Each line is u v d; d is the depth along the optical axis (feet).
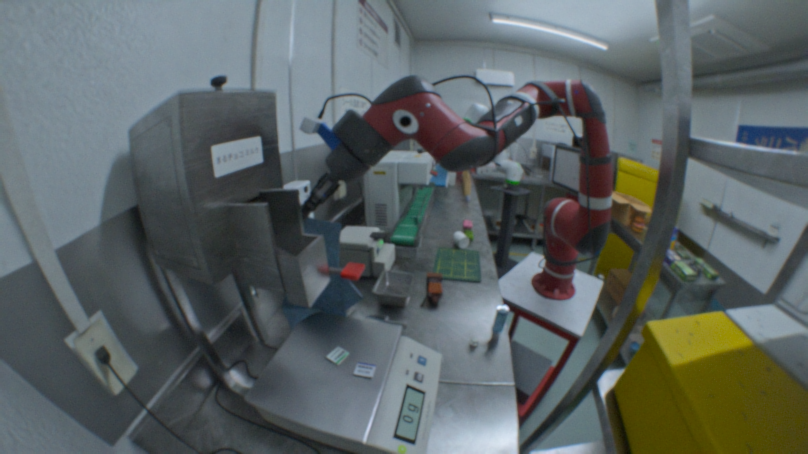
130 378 0.712
